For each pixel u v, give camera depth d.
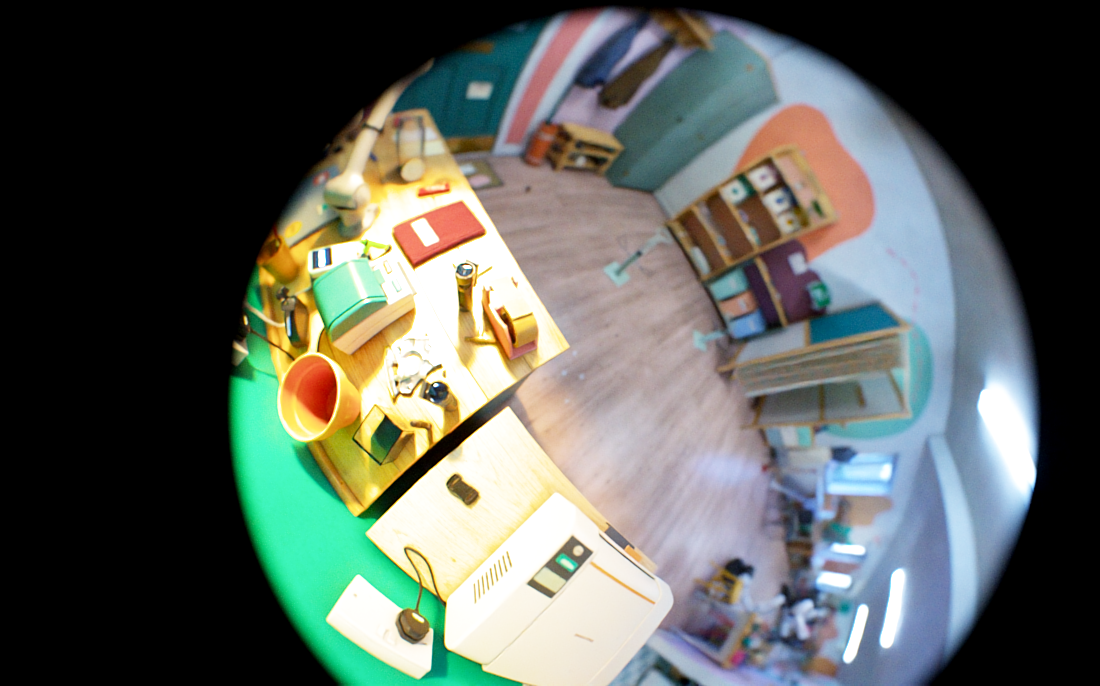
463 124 0.492
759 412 2.701
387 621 0.098
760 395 3.168
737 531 2.527
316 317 0.152
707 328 2.434
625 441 1.545
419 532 0.256
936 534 1.067
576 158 1.277
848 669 1.825
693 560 1.913
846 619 3.991
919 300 1.020
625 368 1.609
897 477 2.066
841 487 3.112
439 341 0.358
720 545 2.244
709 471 2.164
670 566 1.706
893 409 1.307
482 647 0.170
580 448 1.328
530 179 1.161
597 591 0.309
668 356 1.925
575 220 1.427
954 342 0.846
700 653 1.353
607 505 1.398
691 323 2.229
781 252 1.854
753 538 2.887
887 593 2.051
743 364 2.152
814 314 2.034
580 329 1.402
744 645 1.151
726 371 2.600
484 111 0.483
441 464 0.307
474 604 0.216
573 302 1.382
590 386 1.415
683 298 2.202
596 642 0.285
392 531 0.222
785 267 1.936
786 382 1.982
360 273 0.171
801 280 1.906
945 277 0.657
